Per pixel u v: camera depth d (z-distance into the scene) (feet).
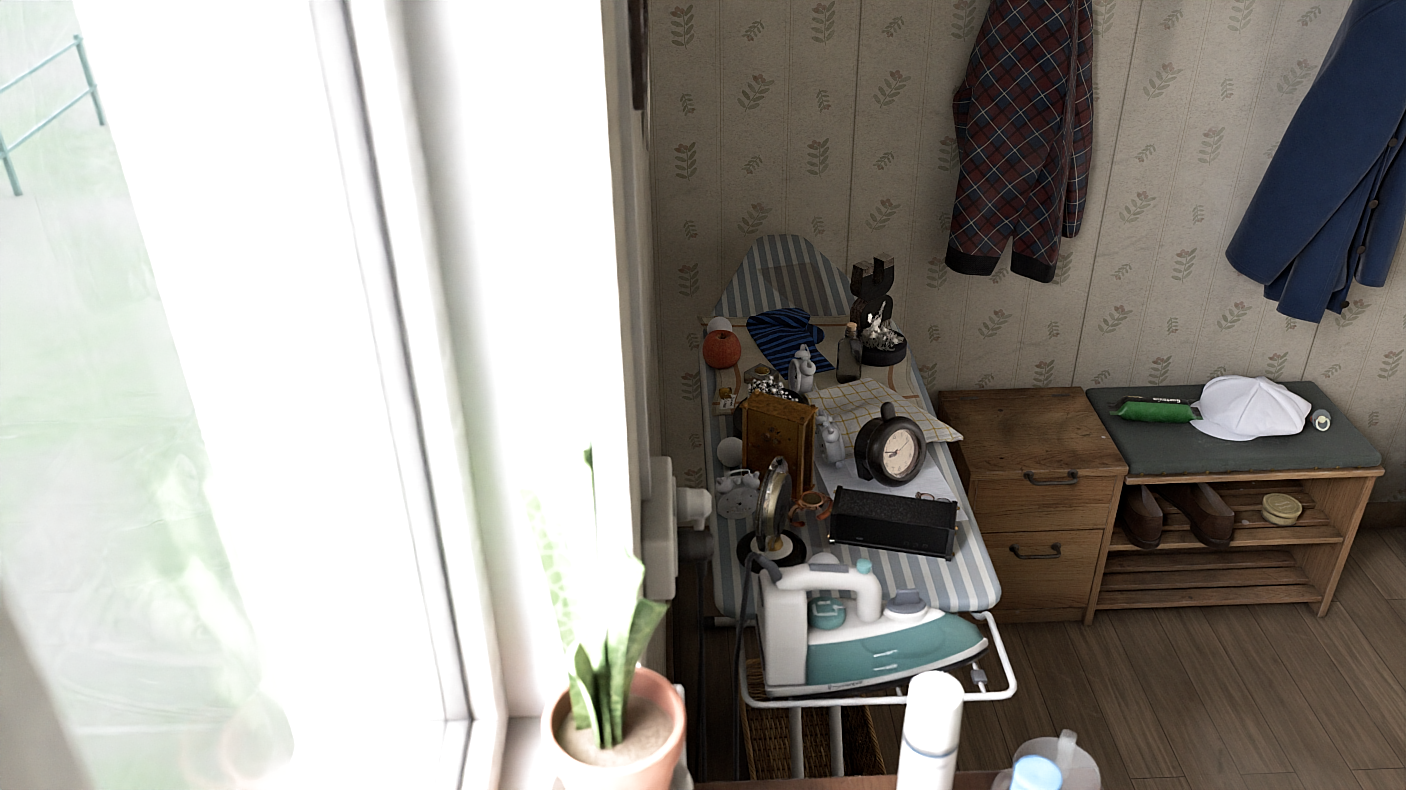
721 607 4.643
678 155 7.516
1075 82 6.947
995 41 6.975
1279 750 7.473
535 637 3.300
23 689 0.927
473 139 2.510
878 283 6.339
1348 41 6.914
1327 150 7.163
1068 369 8.503
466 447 2.893
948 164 7.616
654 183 7.613
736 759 4.640
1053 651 8.253
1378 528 9.358
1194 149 7.621
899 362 6.196
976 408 8.291
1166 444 7.850
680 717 2.984
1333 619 8.482
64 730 0.986
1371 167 7.157
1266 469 7.729
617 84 3.159
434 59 2.415
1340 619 8.481
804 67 7.238
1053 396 8.412
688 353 8.315
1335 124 7.083
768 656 4.154
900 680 4.300
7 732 0.782
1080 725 7.675
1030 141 7.229
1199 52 7.276
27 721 0.931
